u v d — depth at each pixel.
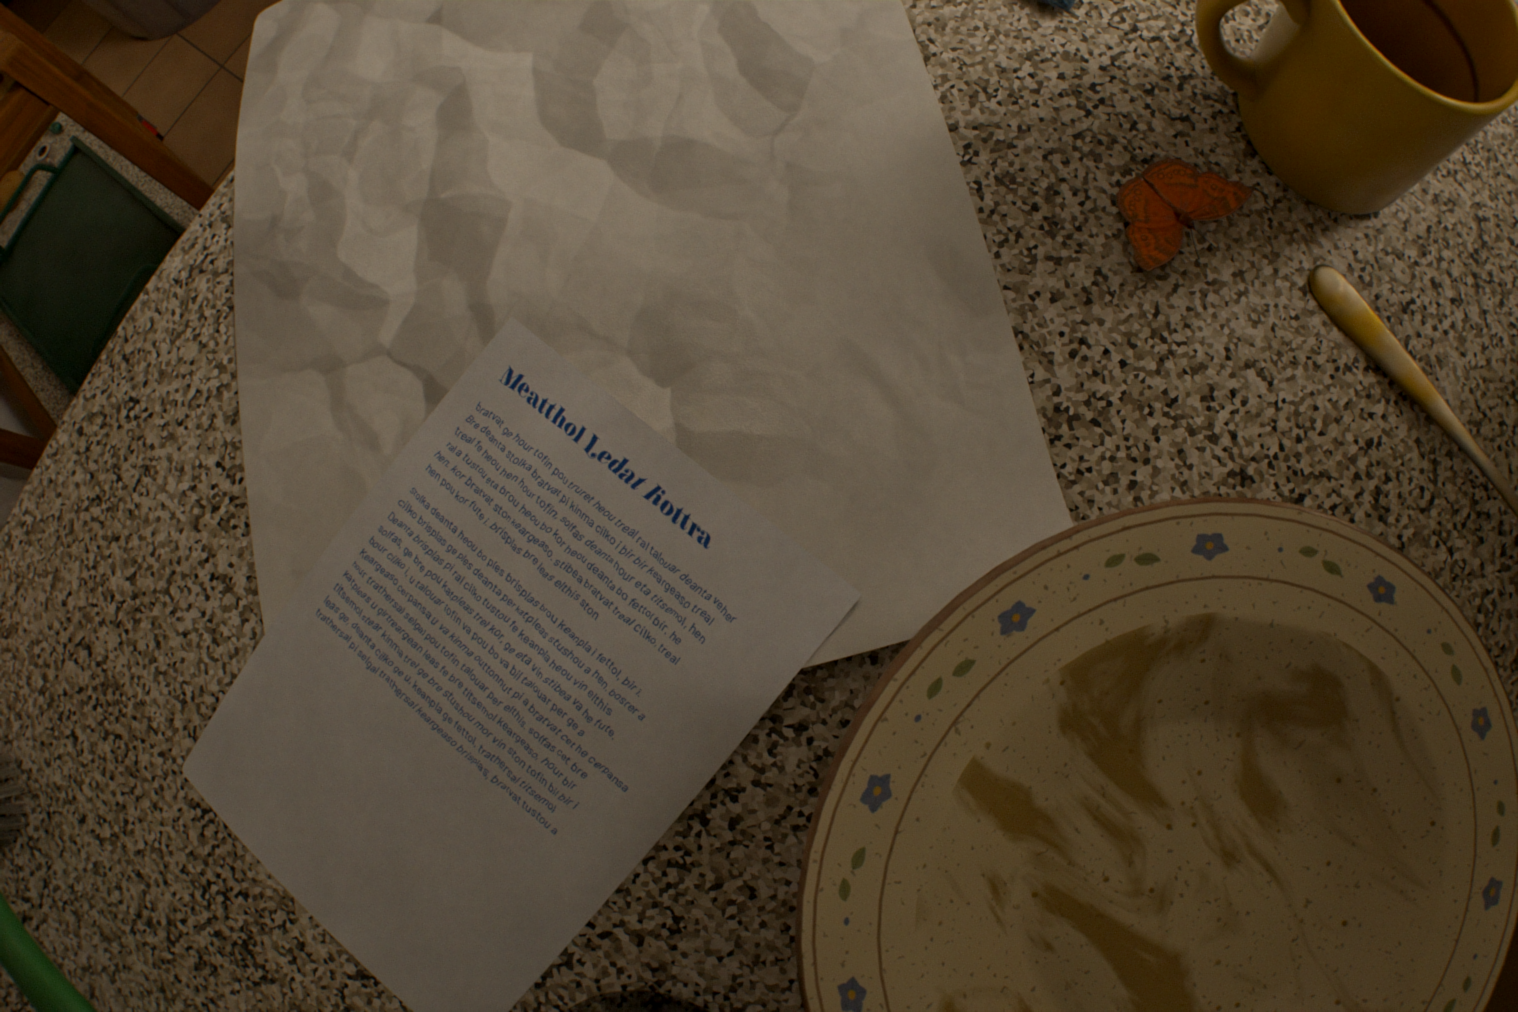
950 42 0.331
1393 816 0.252
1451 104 0.223
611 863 0.295
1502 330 0.306
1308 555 0.251
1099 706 0.264
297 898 0.298
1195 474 0.305
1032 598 0.253
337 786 0.302
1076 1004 0.261
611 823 0.297
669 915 0.293
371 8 0.348
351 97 0.341
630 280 0.322
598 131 0.332
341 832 0.300
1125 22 0.330
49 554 0.322
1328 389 0.306
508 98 0.336
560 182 0.329
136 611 0.316
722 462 0.311
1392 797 0.252
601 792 0.298
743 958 0.290
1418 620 0.246
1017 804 0.264
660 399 0.315
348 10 0.350
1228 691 0.266
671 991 0.289
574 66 0.337
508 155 0.332
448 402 0.319
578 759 0.300
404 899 0.296
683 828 0.297
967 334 0.313
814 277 0.318
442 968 0.292
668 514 0.310
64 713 0.312
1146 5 0.331
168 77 1.400
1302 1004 0.250
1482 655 0.242
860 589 0.301
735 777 0.298
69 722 0.311
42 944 0.298
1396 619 0.248
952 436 0.309
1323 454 0.303
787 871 0.293
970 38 0.331
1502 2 0.230
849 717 0.299
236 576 0.316
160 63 1.408
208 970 0.295
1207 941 0.262
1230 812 0.267
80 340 1.071
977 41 0.331
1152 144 0.322
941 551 0.301
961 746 0.252
